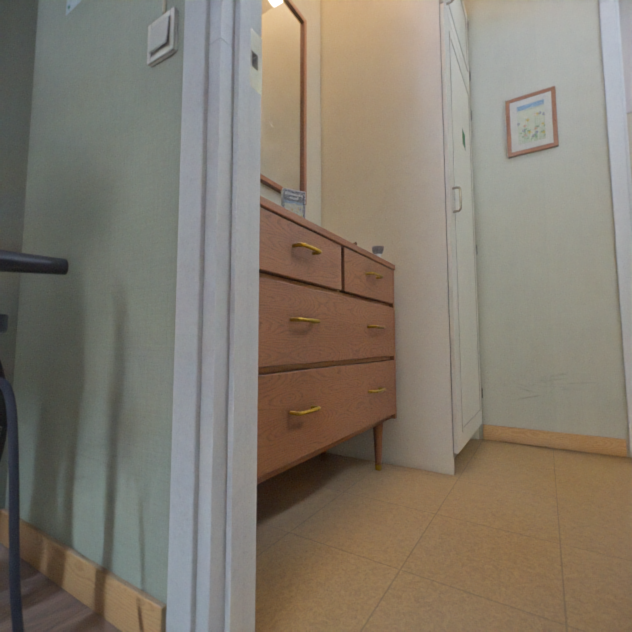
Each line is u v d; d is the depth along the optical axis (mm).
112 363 707
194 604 540
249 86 639
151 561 605
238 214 601
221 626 548
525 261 1802
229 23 621
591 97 1705
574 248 1700
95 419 726
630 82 2856
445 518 1013
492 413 1834
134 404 660
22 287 956
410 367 1455
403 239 1507
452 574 768
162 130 672
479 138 1957
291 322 865
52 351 842
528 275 1791
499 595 704
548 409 1710
